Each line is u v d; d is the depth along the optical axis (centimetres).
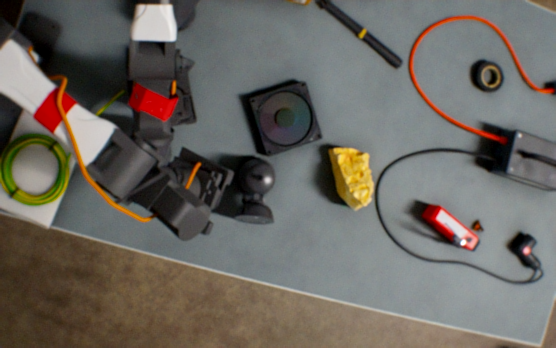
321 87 128.7
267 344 208.3
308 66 128.1
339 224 130.2
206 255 126.2
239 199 126.8
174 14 113.3
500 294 136.7
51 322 196.9
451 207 134.0
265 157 127.4
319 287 130.0
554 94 135.0
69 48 120.5
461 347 219.5
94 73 121.5
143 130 94.2
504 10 134.6
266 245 128.0
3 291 194.2
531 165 127.7
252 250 127.6
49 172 118.9
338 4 128.7
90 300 198.8
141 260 201.0
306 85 125.7
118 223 123.2
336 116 129.4
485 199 135.3
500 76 132.9
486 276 136.0
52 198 118.0
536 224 137.5
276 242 128.3
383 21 130.3
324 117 129.0
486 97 134.5
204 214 83.5
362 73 129.9
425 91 132.2
